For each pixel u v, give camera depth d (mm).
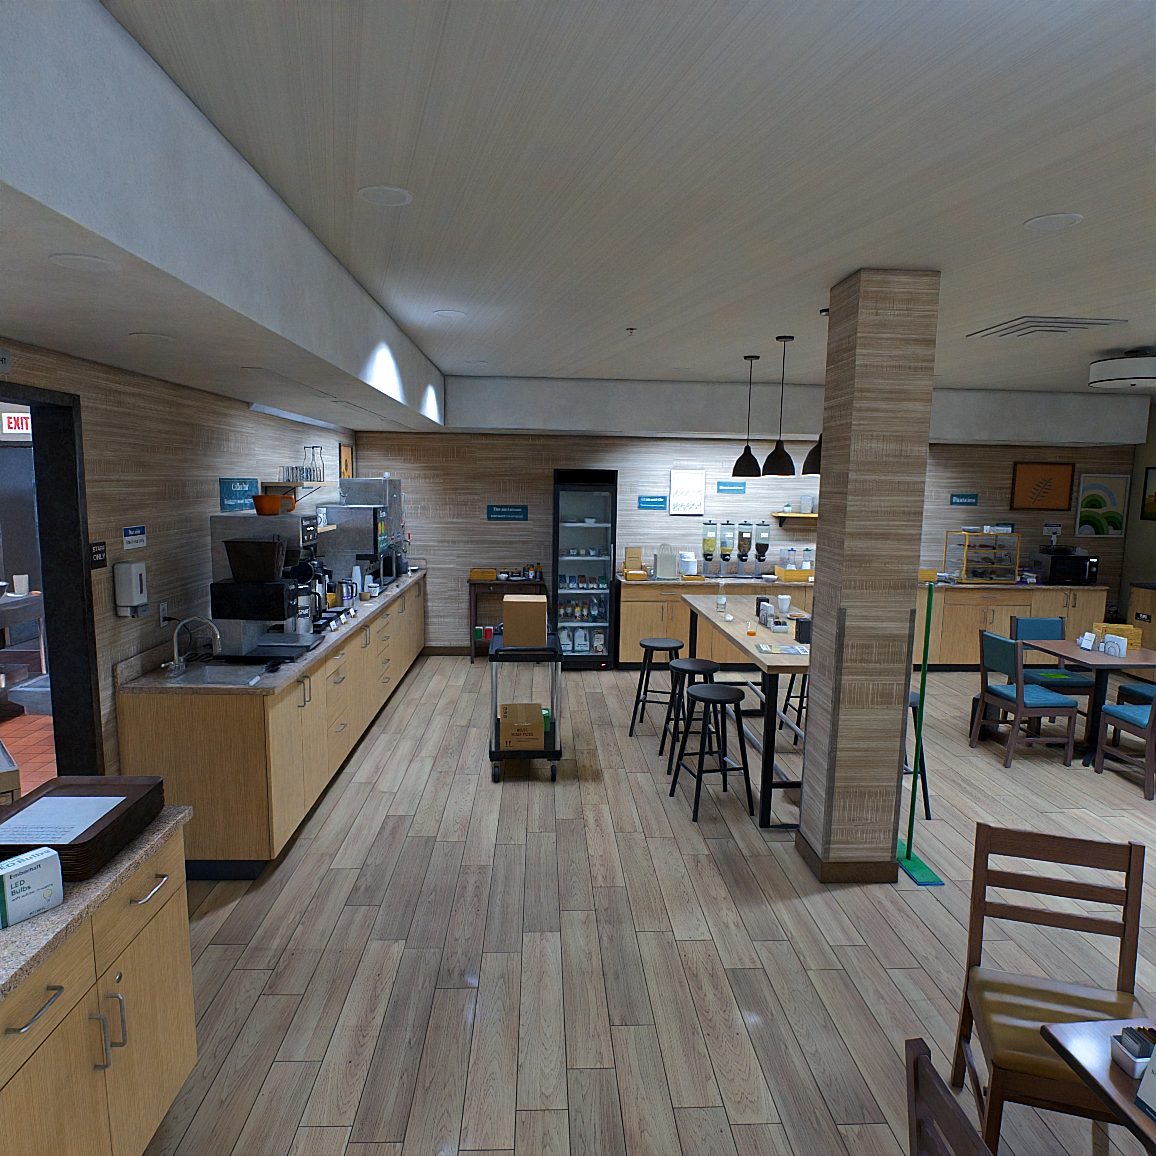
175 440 3912
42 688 3488
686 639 7490
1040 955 3037
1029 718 5504
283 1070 2382
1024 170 2188
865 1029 2611
